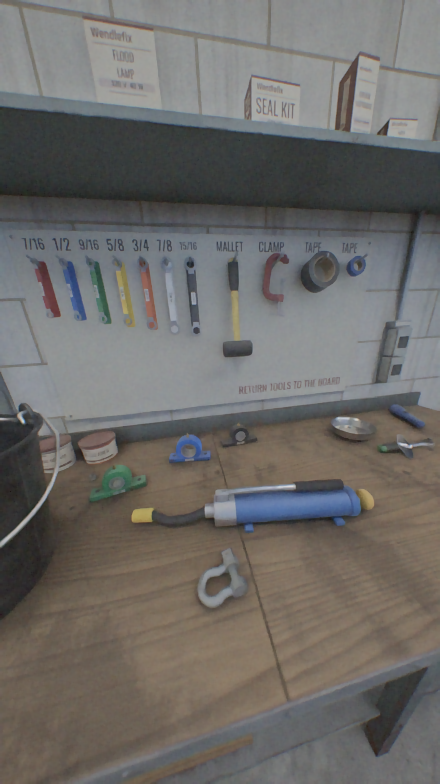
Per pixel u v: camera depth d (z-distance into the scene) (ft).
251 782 1.907
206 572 1.085
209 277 2.212
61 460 2.099
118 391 2.423
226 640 0.870
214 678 0.775
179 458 2.133
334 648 0.831
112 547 1.294
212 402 2.688
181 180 1.707
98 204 1.893
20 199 1.789
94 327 2.165
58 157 1.435
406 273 2.582
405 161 1.643
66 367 2.239
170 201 1.958
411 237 2.515
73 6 1.515
